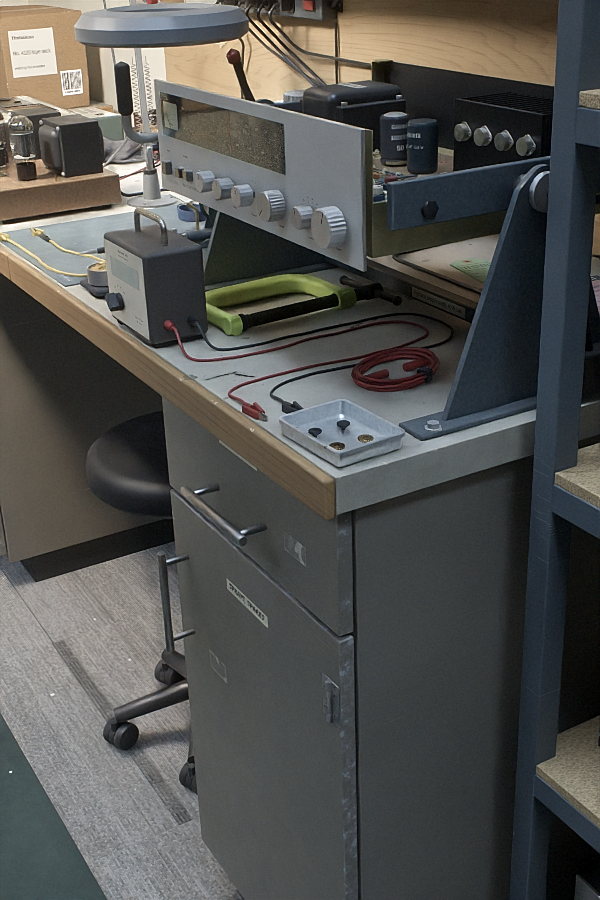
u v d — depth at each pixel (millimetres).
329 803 1277
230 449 1279
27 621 2436
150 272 1337
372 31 2011
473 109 1259
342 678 1180
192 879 1773
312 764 1292
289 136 1154
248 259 1603
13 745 2071
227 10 1524
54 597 2518
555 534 1148
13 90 3015
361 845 1281
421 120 1325
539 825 1306
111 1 3026
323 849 1323
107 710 2156
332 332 1413
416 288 1481
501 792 1374
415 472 1101
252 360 1335
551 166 1017
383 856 1306
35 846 1843
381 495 1089
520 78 1718
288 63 2249
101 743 2070
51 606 2486
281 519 1208
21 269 1734
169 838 1853
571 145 990
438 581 1196
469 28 1790
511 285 1127
